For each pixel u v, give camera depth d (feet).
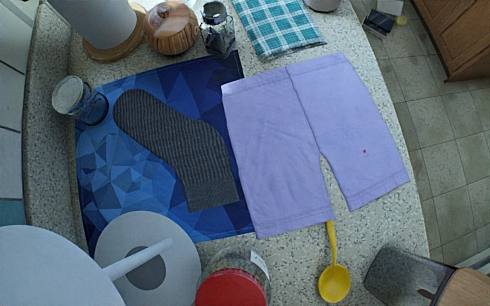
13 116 0.973
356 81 1.349
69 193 1.281
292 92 1.345
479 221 3.979
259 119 1.326
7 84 0.941
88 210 1.278
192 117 1.345
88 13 1.054
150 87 1.384
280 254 1.218
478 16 2.997
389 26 4.451
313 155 1.285
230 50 1.377
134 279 1.158
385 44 4.649
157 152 1.305
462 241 3.935
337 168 1.271
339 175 1.265
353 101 1.328
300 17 1.410
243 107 1.336
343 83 1.347
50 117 1.217
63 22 1.393
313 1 1.360
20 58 1.036
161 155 1.302
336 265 1.149
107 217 1.269
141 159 1.316
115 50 1.390
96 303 0.425
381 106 1.329
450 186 4.128
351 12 1.440
